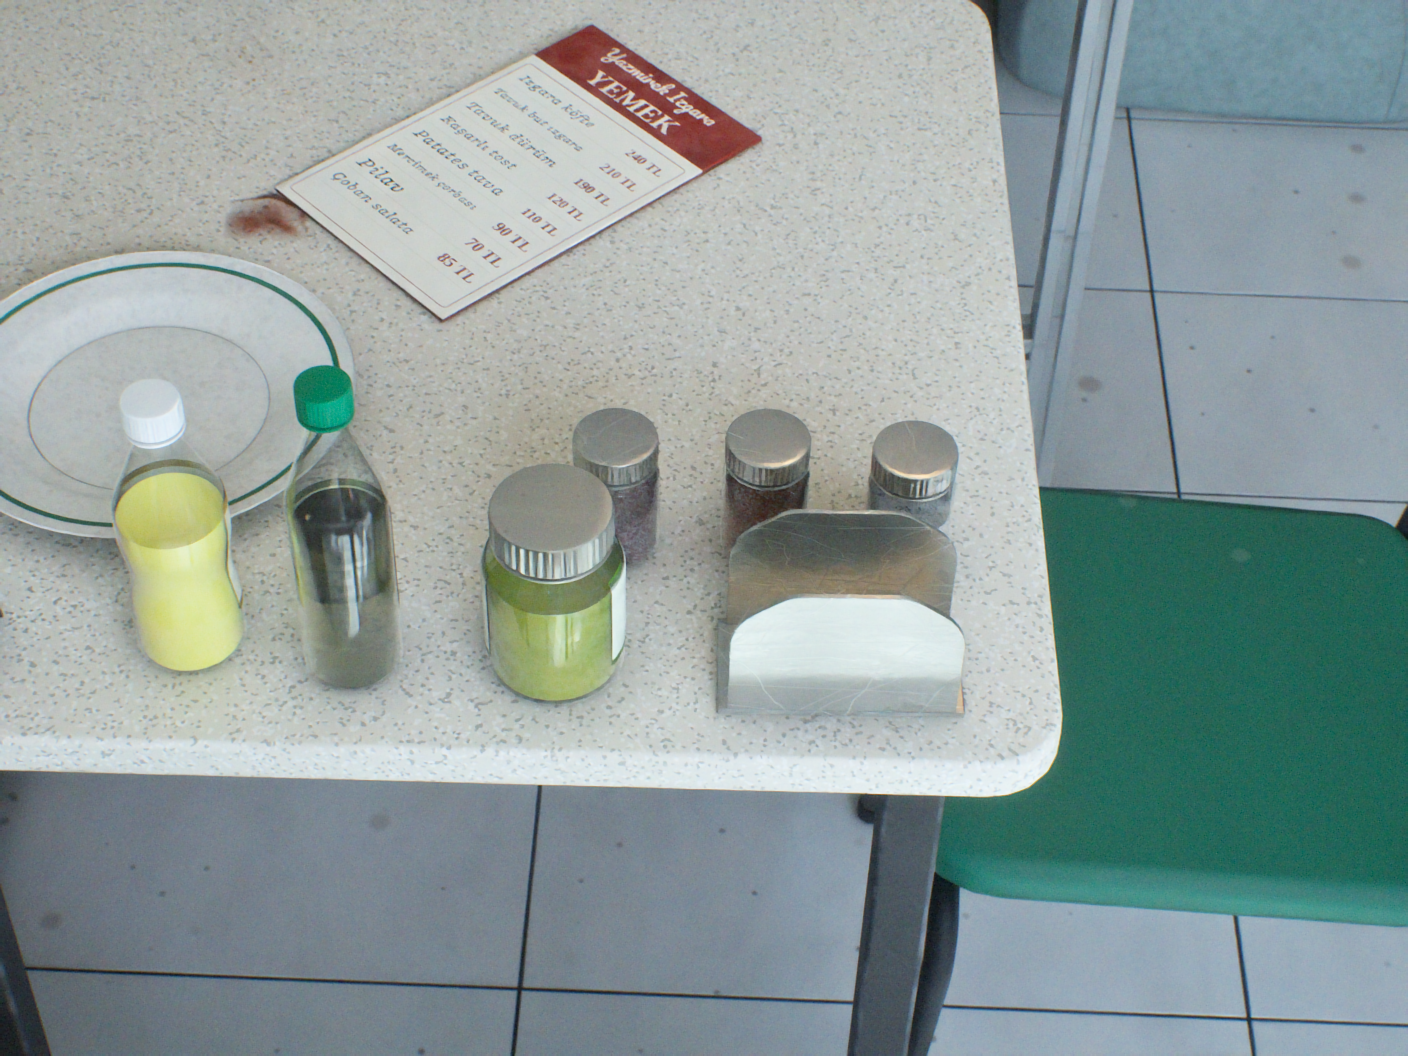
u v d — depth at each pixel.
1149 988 2.105
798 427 1.366
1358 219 2.809
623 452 1.350
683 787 1.330
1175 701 1.718
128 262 1.540
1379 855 1.632
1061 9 2.868
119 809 2.206
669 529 1.425
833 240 1.603
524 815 2.213
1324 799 1.663
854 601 1.269
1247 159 2.879
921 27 1.764
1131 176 2.852
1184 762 1.681
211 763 1.320
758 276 1.577
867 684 1.315
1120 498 1.850
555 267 1.578
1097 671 1.734
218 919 2.130
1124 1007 2.092
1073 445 2.550
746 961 2.114
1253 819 1.650
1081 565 1.803
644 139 1.663
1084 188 2.201
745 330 1.542
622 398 1.498
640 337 1.535
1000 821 1.644
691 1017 2.075
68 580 1.387
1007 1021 2.079
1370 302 2.713
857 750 1.318
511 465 1.457
